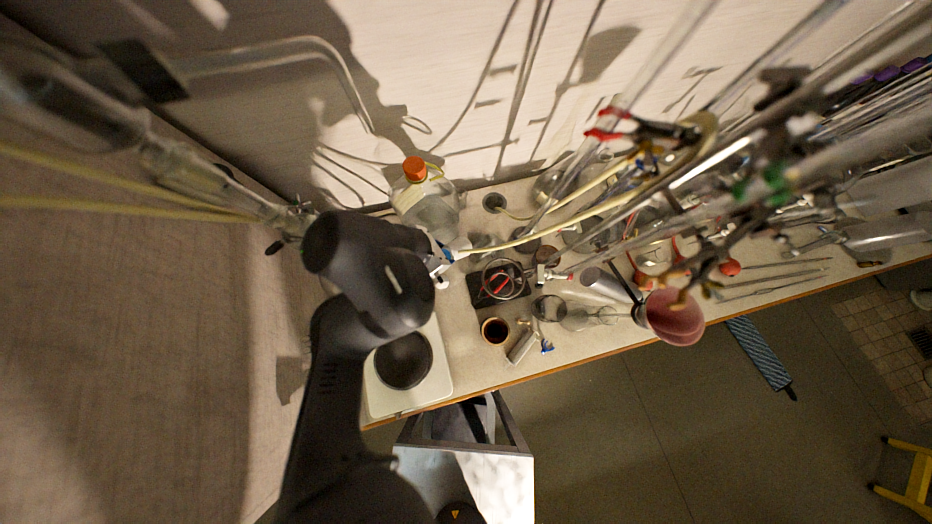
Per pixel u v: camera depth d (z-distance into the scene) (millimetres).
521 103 537
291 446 193
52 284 219
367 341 250
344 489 145
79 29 270
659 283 187
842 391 1370
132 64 136
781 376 1380
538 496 1210
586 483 1229
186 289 328
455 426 1080
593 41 442
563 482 1229
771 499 1218
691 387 1367
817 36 578
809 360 1417
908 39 92
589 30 421
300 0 293
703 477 1242
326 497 141
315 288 635
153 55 140
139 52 137
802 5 484
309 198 663
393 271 233
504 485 586
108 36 281
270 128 440
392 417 607
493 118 558
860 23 574
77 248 240
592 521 1183
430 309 260
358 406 240
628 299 644
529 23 385
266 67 349
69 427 208
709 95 689
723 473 1248
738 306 701
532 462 600
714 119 170
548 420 1310
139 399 255
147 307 282
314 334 261
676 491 1223
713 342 1441
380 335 242
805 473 1252
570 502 1205
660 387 1365
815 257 750
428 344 597
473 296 688
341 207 746
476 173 761
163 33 290
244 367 381
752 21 490
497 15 363
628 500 1210
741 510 1203
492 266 729
